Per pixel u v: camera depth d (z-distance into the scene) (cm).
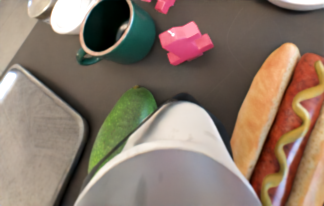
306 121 12.7
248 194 5.8
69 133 25.0
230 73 20.3
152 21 25.4
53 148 25.0
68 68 31.1
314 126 13.2
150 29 23.9
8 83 34.3
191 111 9.9
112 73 26.9
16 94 33.1
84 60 24.0
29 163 25.5
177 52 18.7
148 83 23.8
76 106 26.9
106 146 15.7
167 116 9.6
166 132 8.3
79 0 34.6
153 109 18.7
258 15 21.9
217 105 19.5
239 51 21.0
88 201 5.4
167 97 22.0
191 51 19.9
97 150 16.0
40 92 30.8
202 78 21.3
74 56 31.8
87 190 6.1
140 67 25.4
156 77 23.8
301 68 14.5
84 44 21.9
